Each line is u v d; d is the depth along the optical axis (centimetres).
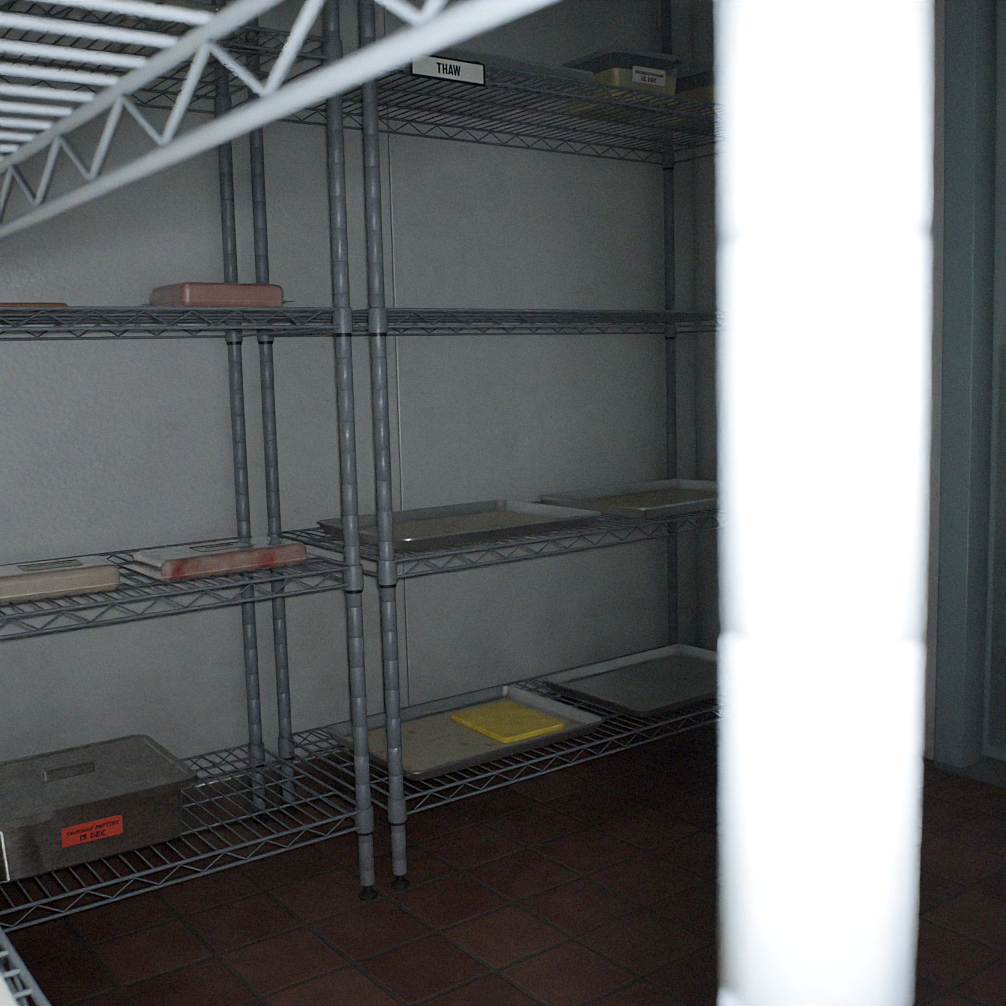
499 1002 157.3
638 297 278.2
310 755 231.7
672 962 166.6
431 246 241.2
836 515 13.3
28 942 176.4
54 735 201.5
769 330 13.4
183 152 31.6
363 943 174.6
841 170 12.8
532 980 162.8
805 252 13.0
